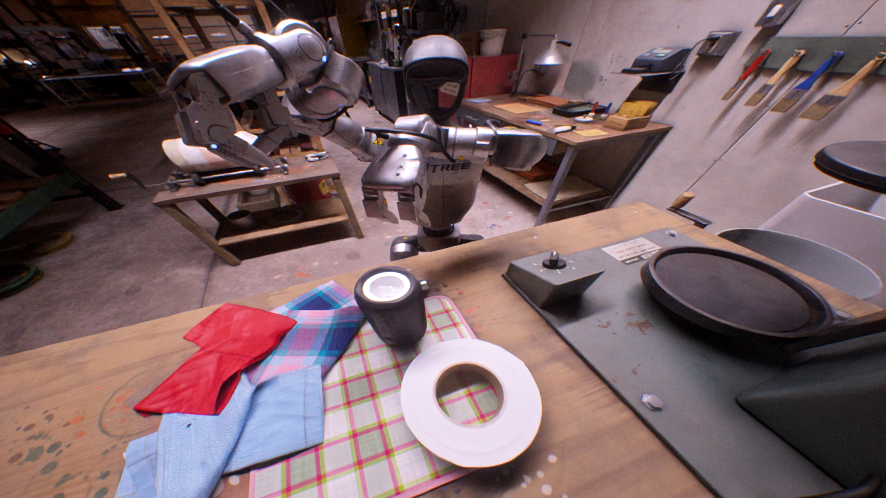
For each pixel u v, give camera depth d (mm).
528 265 444
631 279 482
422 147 358
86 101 7134
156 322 460
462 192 639
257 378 363
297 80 268
